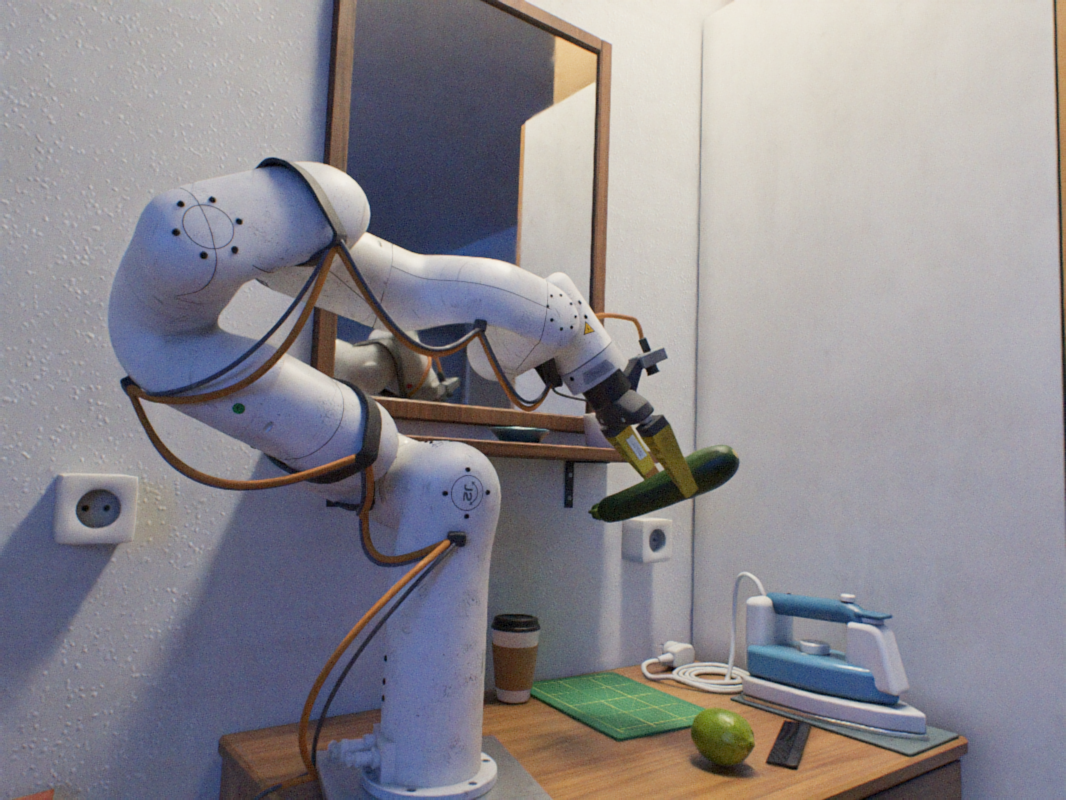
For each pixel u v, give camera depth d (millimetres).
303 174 610
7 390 750
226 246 563
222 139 885
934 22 1058
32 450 760
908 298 1054
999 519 940
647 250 1303
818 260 1172
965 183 1006
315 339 924
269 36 925
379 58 1000
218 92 885
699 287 1361
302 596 916
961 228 1005
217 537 861
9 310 754
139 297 591
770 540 1200
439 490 677
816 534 1137
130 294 596
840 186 1153
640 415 861
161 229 542
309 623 919
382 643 975
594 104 1228
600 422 951
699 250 1384
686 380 1346
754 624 1052
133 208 825
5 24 763
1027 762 895
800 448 1170
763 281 1251
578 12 1233
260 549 889
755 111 1293
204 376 607
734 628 1140
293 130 937
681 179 1364
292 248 602
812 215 1188
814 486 1146
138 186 829
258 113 912
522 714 951
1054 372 906
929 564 1002
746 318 1273
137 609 809
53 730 759
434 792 655
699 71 1409
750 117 1301
